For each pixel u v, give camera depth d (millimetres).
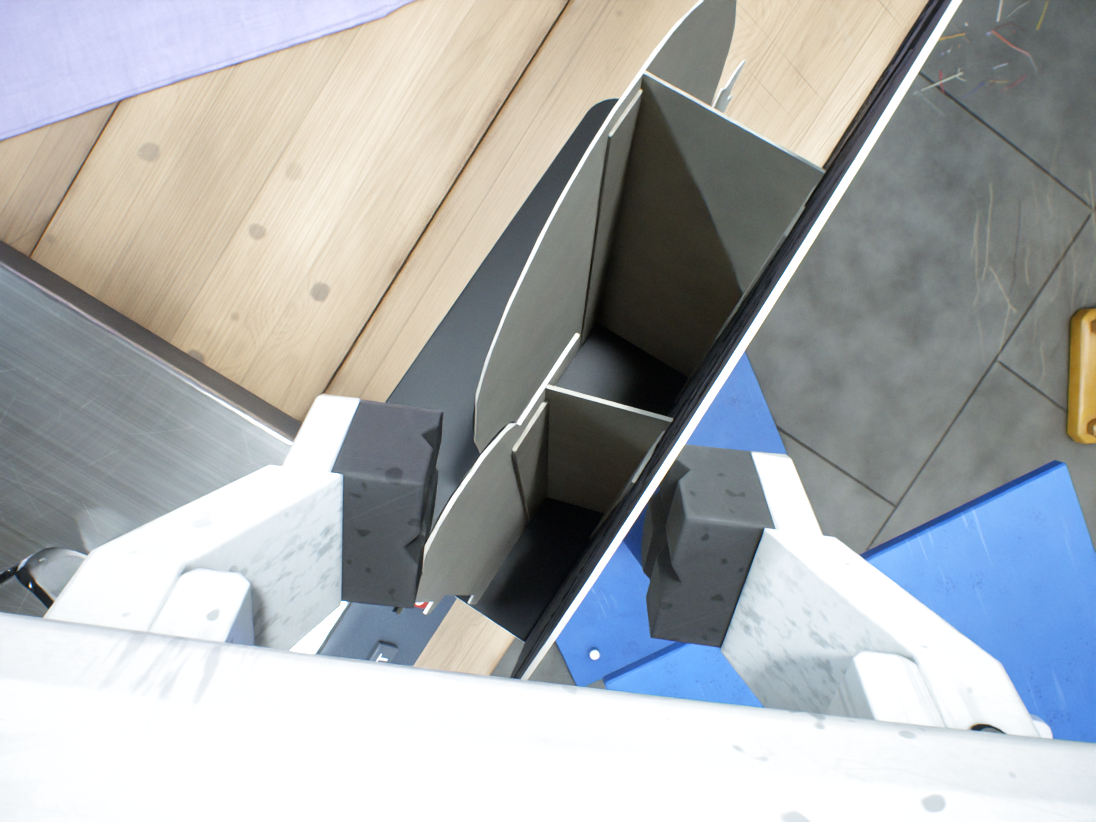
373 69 457
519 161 471
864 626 75
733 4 157
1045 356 1412
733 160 131
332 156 462
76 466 405
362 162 464
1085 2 1336
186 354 460
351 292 473
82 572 66
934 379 1401
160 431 406
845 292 1368
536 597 225
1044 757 54
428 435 93
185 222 460
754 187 135
